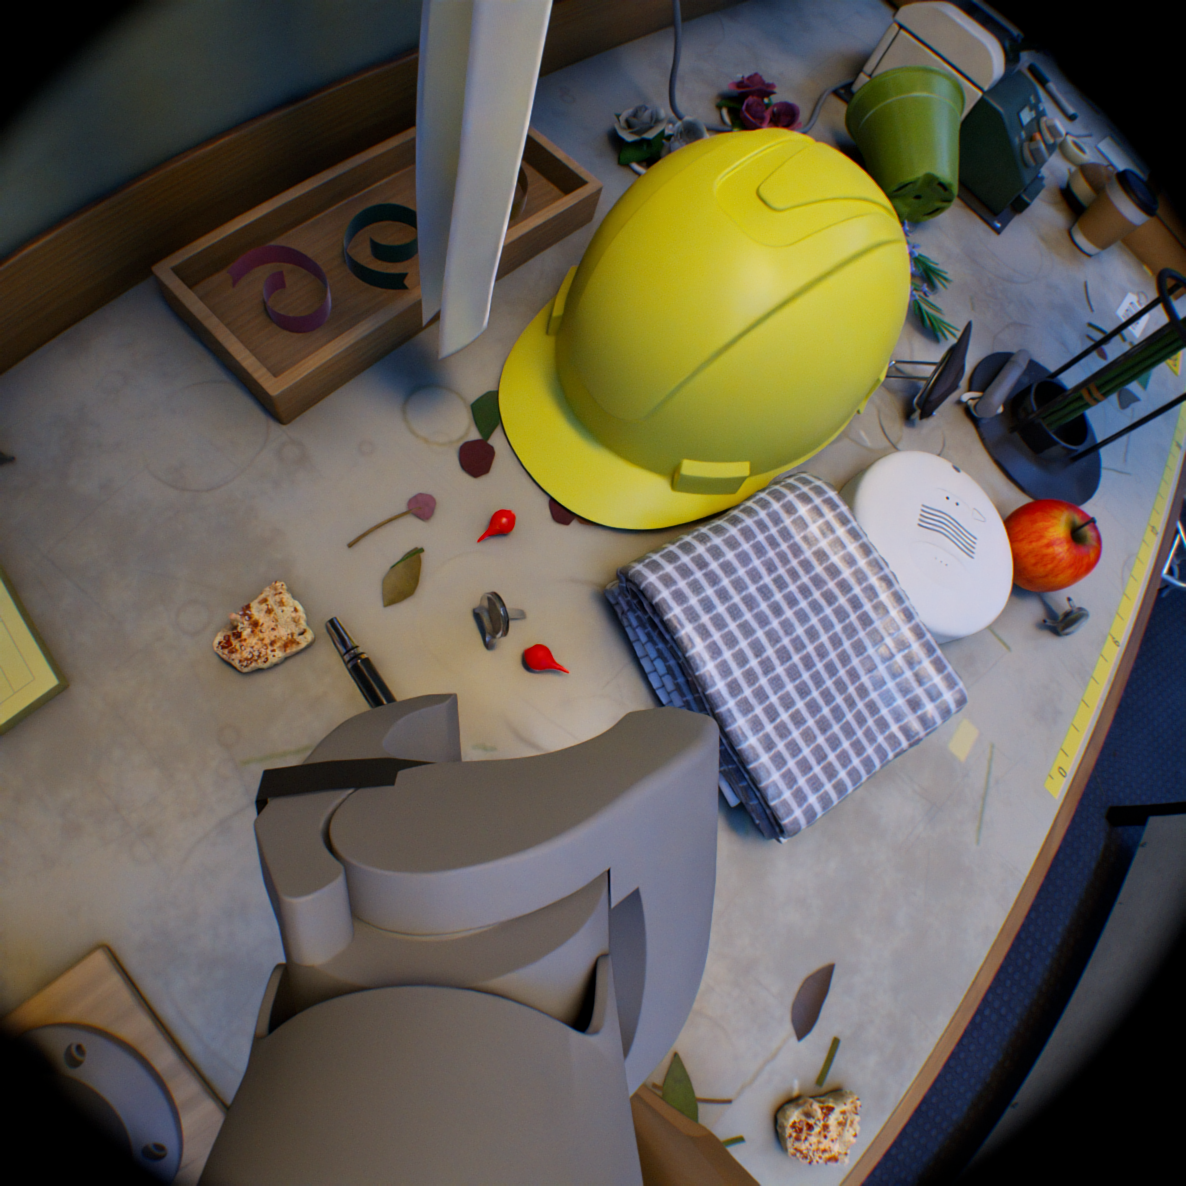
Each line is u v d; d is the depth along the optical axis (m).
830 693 0.336
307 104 0.387
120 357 0.377
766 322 0.305
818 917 0.360
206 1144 0.255
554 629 0.382
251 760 0.325
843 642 0.346
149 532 0.350
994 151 0.575
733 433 0.349
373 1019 0.080
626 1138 0.080
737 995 0.338
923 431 0.496
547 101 0.529
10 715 0.294
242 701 0.333
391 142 0.431
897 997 0.354
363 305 0.414
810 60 0.649
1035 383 0.505
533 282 0.459
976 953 0.372
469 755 0.349
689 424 0.347
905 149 0.513
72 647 0.322
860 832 0.382
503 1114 0.069
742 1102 0.319
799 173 0.297
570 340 0.360
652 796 0.128
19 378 0.359
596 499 0.399
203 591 0.346
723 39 0.624
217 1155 0.066
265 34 0.332
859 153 0.604
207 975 0.289
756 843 0.367
